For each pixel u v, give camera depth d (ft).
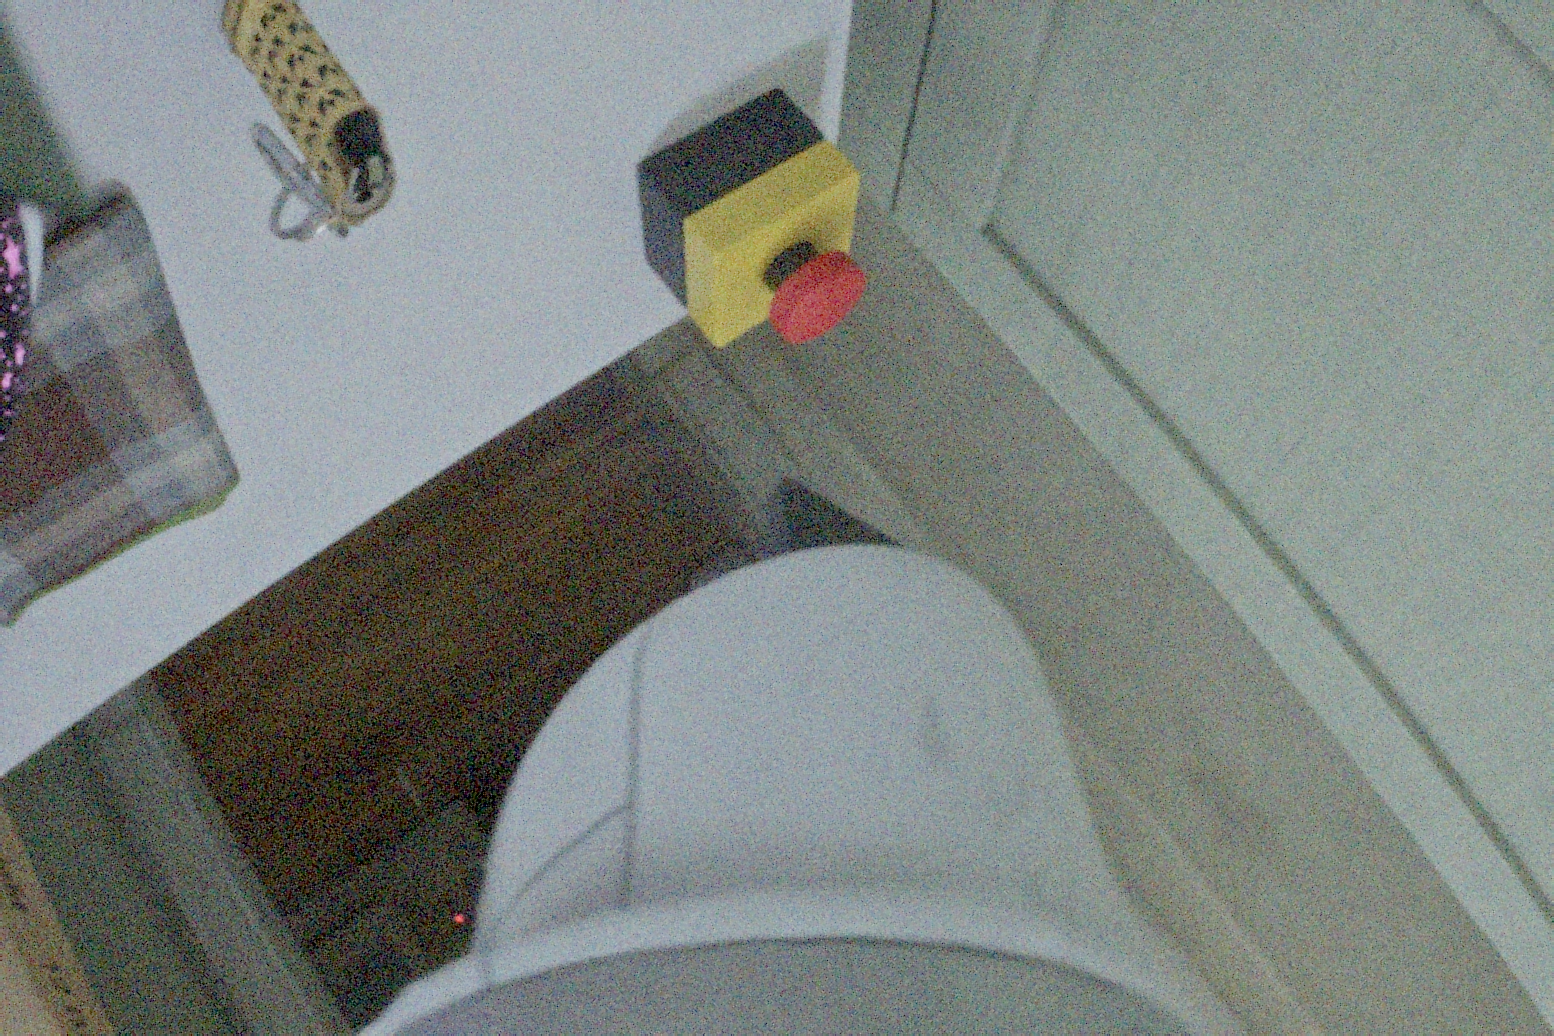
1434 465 1.522
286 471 1.628
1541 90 1.074
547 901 0.344
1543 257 1.191
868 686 0.349
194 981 5.129
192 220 1.167
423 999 0.274
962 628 0.380
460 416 1.817
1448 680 1.714
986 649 0.376
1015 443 5.047
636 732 0.371
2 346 0.638
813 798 0.316
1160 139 1.642
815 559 0.407
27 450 1.198
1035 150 1.901
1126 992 0.280
